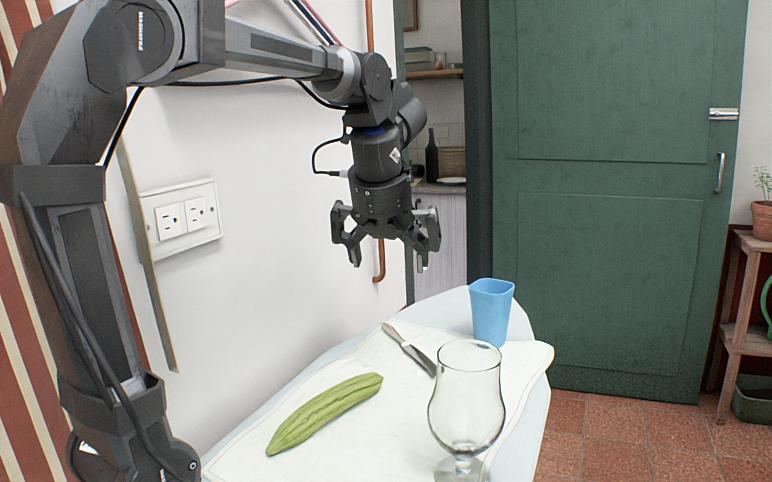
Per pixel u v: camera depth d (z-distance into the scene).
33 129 0.206
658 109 1.591
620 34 1.576
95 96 0.219
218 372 0.547
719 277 1.643
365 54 0.458
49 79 0.205
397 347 0.737
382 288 0.984
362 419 0.555
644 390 1.877
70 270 0.230
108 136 0.236
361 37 0.827
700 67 1.491
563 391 2.027
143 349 0.399
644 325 1.810
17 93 0.216
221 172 0.536
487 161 1.961
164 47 0.248
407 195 0.551
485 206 2.016
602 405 1.891
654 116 1.603
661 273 1.733
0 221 0.281
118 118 0.236
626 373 1.894
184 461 0.285
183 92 0.470
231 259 0.561
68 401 0.255
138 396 0.252
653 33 1.528
